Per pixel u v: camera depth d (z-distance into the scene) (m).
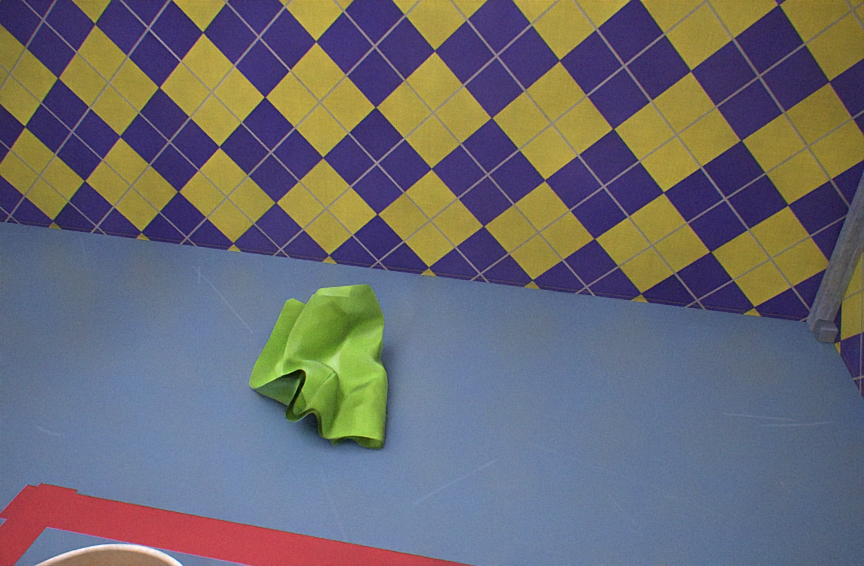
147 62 0.754
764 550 0.499
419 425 0.600
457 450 0.576
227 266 0.829
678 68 0.657
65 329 0.704
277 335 0.637
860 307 0.685
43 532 0.489
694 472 0.564
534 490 0.541
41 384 0.628
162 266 0.823
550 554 0.489
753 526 0.518
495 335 0.724
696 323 0.759
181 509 0.511
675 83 0.665
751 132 0.675
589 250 0.773
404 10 0.676
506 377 0.663
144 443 0.569
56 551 0.476
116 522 0.498
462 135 0.731
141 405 0.609
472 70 0.694
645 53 0.655
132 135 0.804
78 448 0.561
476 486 0.542
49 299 0.751
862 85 0.636
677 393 0.652
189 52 0.739
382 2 0.675
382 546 0.490
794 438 0.604
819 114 0.655
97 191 0.855
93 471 0.540
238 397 0.623
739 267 0.751
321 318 0.613
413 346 0.702
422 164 0.756
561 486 0.545
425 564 0.478
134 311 0.737
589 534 0.506
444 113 0.722
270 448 0.569
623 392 0.650
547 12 0.653
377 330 0.640
